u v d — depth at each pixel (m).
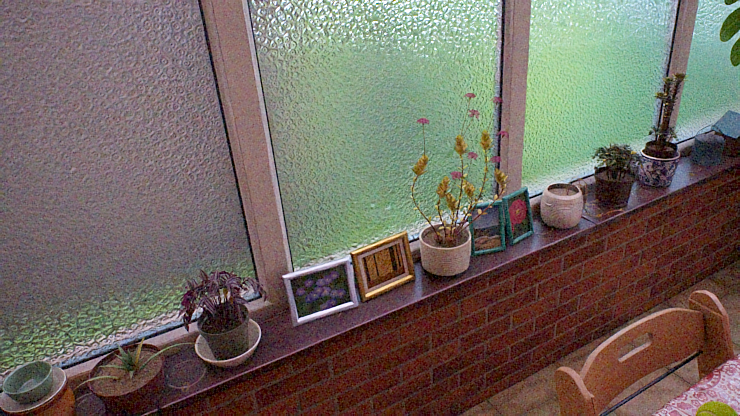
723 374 1.014
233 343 1.307
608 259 2.006
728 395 0.975
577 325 2.076
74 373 1.291
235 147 1.285
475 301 1.711
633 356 1.130
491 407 1.918
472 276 1.608
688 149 2.257
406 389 1.704
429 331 1.654
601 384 1.076
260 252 1.418
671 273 2.296
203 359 1.301
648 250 2.126
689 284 2.425
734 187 2.294
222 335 1.274
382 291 1.556
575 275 1.935
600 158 1.941
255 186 1.338
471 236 1.681
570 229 1.804
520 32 1.572
